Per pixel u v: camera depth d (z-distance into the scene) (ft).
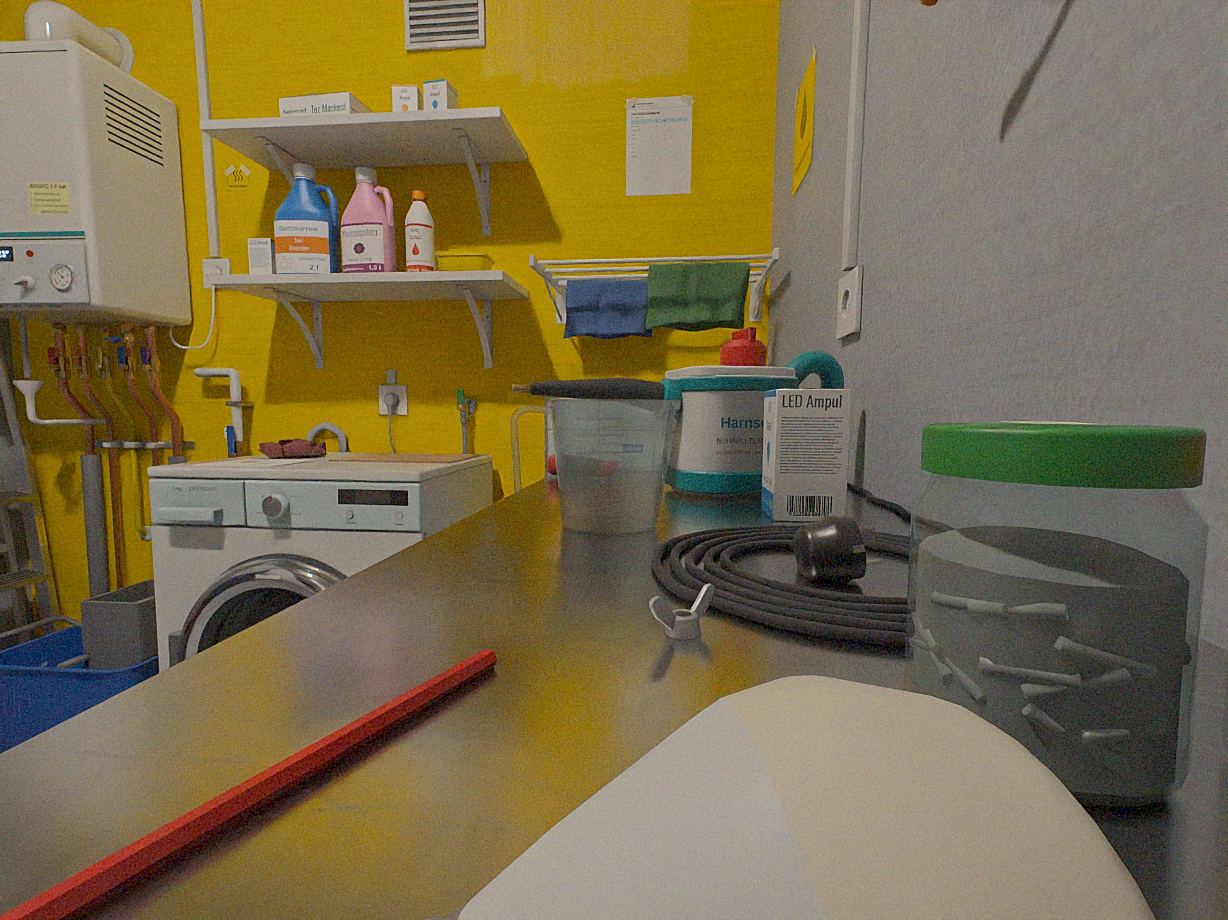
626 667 0.720
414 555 1.260
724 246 4.953
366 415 5.470
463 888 0.392
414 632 0.830
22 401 5.886
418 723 0.592
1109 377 1.034
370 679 0.687
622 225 5.040
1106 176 1.055
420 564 1.188
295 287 4.785
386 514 3.831
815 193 3.313
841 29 2.851
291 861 0.416
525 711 0.615
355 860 0.416
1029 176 1.283
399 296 5.119
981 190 1.482
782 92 4.513
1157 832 0.454
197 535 4.023
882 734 0.225
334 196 4.888
